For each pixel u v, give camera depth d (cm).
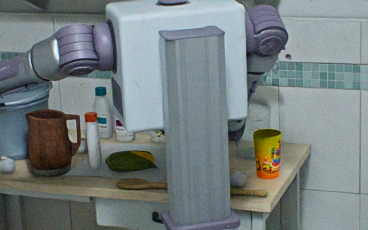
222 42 202.1
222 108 205.4
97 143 277.4
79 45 211.4
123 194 262.4
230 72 214.4
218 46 200.9
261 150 262.7
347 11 278.7
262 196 251.4
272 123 295.8
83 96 315.7
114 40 213.5
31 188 272.1
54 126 271.4
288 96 291.5
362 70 281.3
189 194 208.4
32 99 286.4
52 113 279.5
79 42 211.6
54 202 331.9
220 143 207.0
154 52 208.6
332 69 284.3
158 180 268.0
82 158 290.0
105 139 307.2
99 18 305.5
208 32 201.2
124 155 273.9
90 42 212.9
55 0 310.0
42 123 270.4
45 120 270.1
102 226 328.0
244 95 216.9
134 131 212.6
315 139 292.5
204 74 201.8
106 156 290.5
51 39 214.5
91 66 213.8
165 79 203.2
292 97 291.2
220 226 210.5
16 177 276.4
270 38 221.1
